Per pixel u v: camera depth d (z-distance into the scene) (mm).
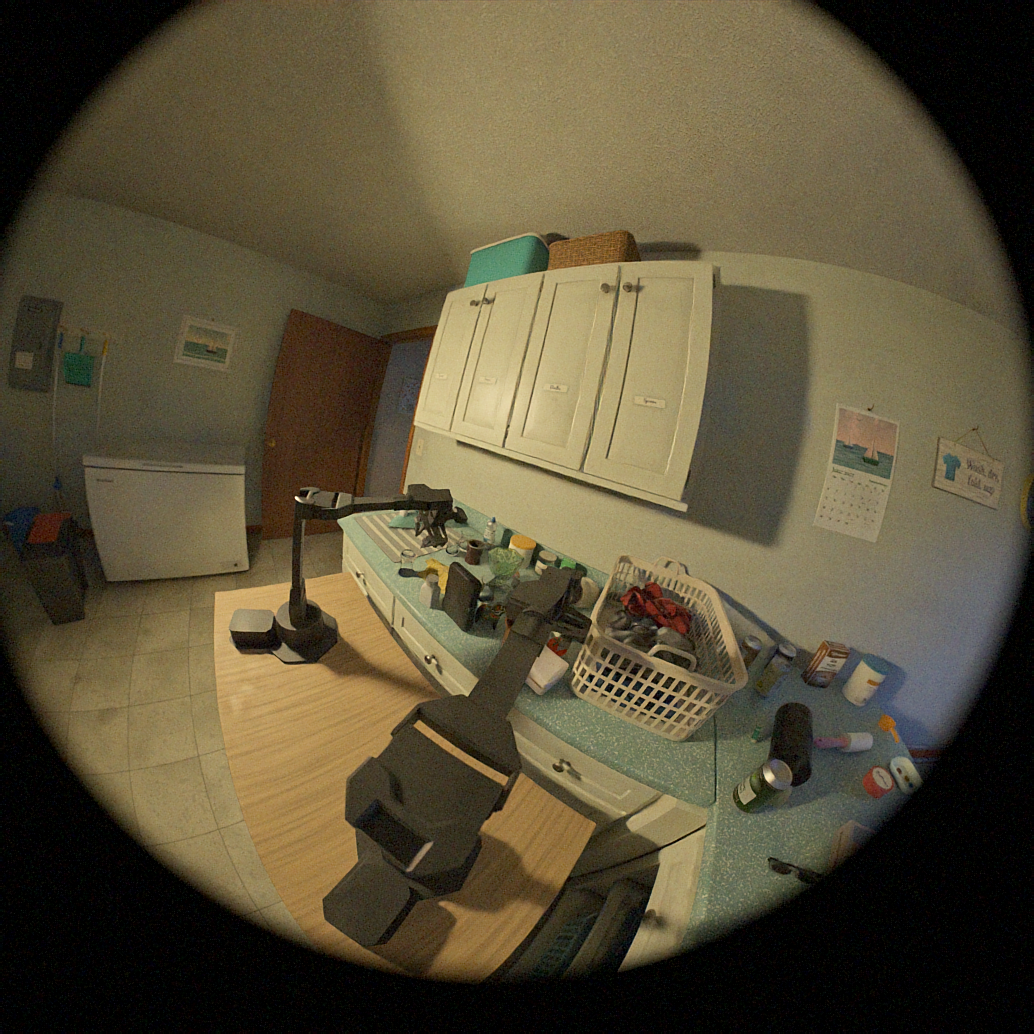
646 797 205
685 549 741
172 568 774
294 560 445
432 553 946
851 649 279
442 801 74
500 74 295
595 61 219
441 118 445
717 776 174
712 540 690
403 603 649
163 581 722
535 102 370
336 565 1732
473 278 1093
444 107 405
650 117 325
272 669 340
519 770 103
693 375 533
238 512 1149
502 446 872
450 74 296
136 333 682
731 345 691
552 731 340
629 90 270
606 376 672
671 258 816
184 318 934
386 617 746
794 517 527
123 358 642
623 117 353
